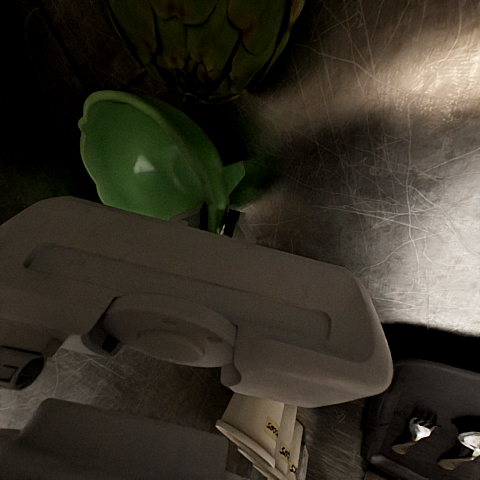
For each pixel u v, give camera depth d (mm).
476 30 87
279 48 85
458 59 93
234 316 86
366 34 102
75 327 69
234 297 93
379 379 70
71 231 97
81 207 110
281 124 143
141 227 109
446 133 109
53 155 190
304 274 110
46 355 75
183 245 106
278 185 172
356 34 103
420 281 162
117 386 254
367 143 127
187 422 368
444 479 334
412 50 98
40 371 75
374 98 114
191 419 377
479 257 134
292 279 105
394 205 140
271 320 88
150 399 297
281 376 67
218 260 104
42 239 90
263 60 81
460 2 85
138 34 70
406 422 287
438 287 158
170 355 90
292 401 93
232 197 203
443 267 148
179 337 75
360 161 134
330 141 136
